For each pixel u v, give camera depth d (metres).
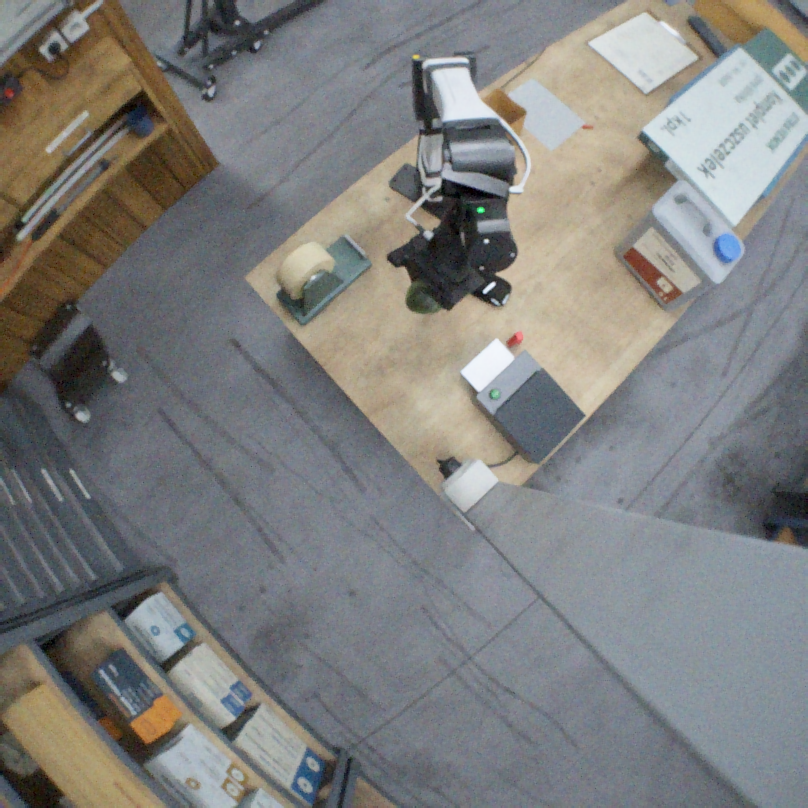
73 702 0.907
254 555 1.868
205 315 1.982
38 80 1.052
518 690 1.790
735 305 1.967
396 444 1.068
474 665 1.807
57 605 1.208
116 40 1.160
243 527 1.881
